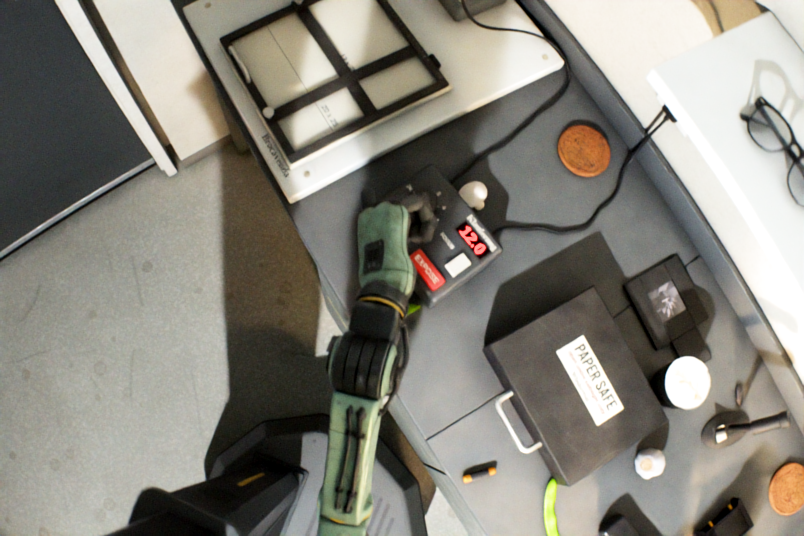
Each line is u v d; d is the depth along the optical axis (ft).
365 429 2.421
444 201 3.220
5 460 5.258
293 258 6.107
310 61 3.452
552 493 3.074
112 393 5.584
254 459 4.728
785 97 2.090
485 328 3.293
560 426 2.983
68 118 4.670
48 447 5.361
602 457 2.960
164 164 5.917
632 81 3.360
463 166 3.516
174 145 5.727
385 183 3.446
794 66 2.141
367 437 2.435
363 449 2.458
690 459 3.208
